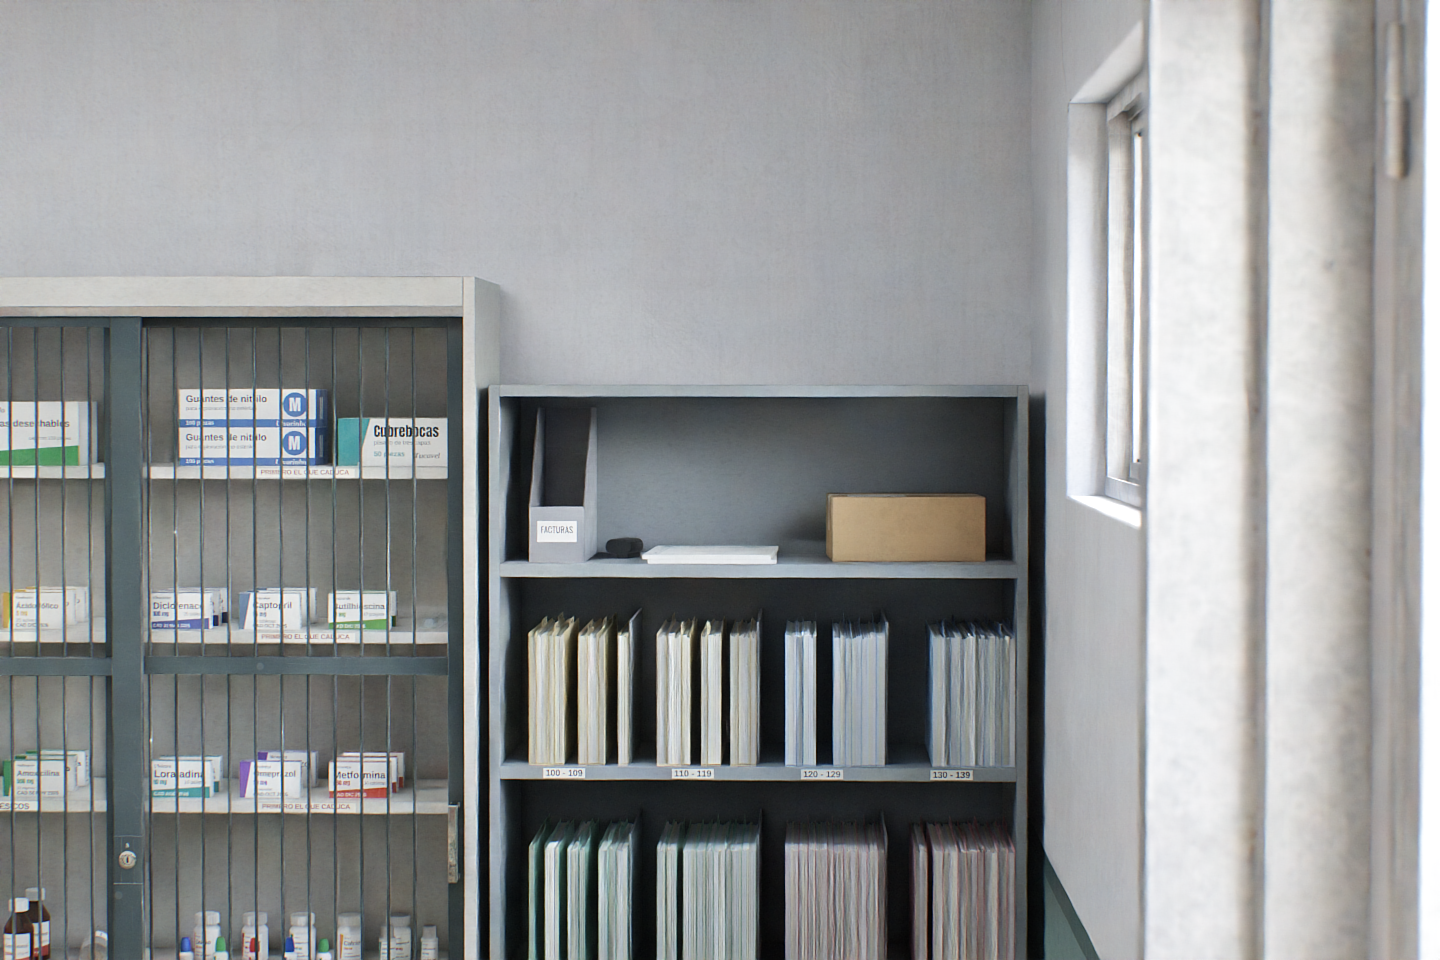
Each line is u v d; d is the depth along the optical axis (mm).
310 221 4919
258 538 4909
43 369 4915
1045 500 4564
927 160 4877
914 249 4882
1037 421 4731
